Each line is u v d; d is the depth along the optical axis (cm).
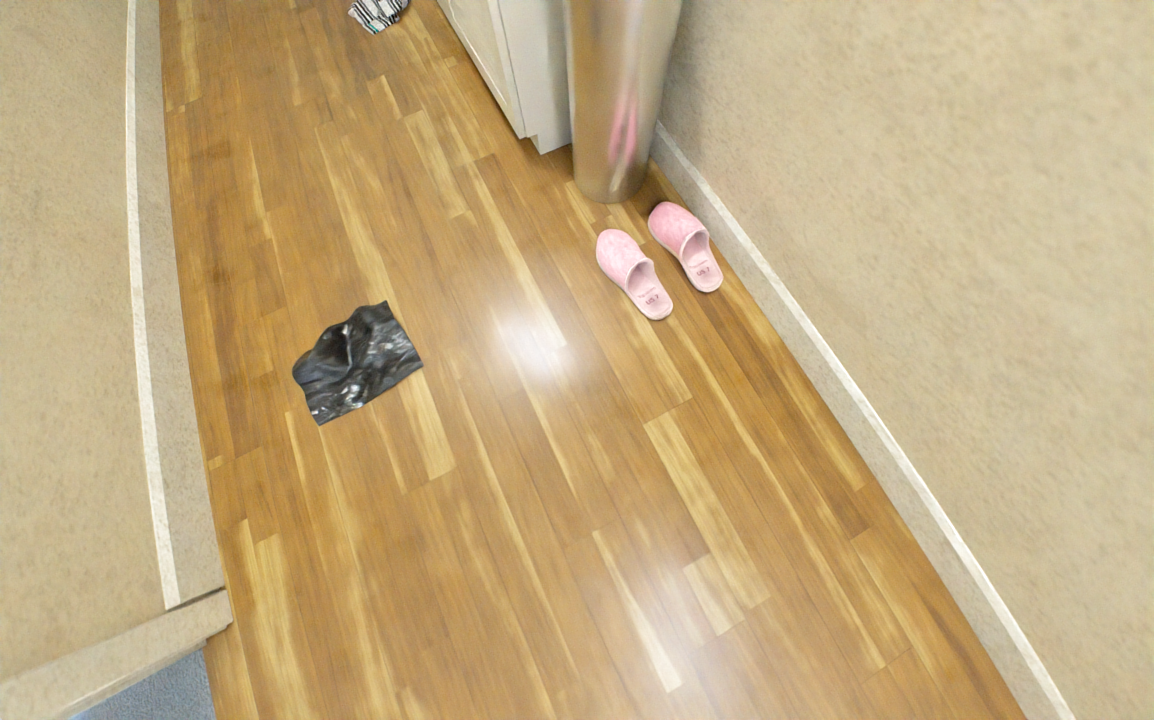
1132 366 25.8
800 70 40.9
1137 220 22.4
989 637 50.1
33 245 51.5
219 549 58.6
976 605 50.1
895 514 58.0
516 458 62.2
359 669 53.2
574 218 76.4
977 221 31.8
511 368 66.9
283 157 83.9
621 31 42.7
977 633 52.1
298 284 73.3
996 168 28.8
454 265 73.7
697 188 70.4
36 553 38.8
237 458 63.1
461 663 53.3
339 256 75.1
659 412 64.0
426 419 64.5
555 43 59.0
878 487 59.3
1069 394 30.6
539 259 73.6
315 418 63.7
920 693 50.4
